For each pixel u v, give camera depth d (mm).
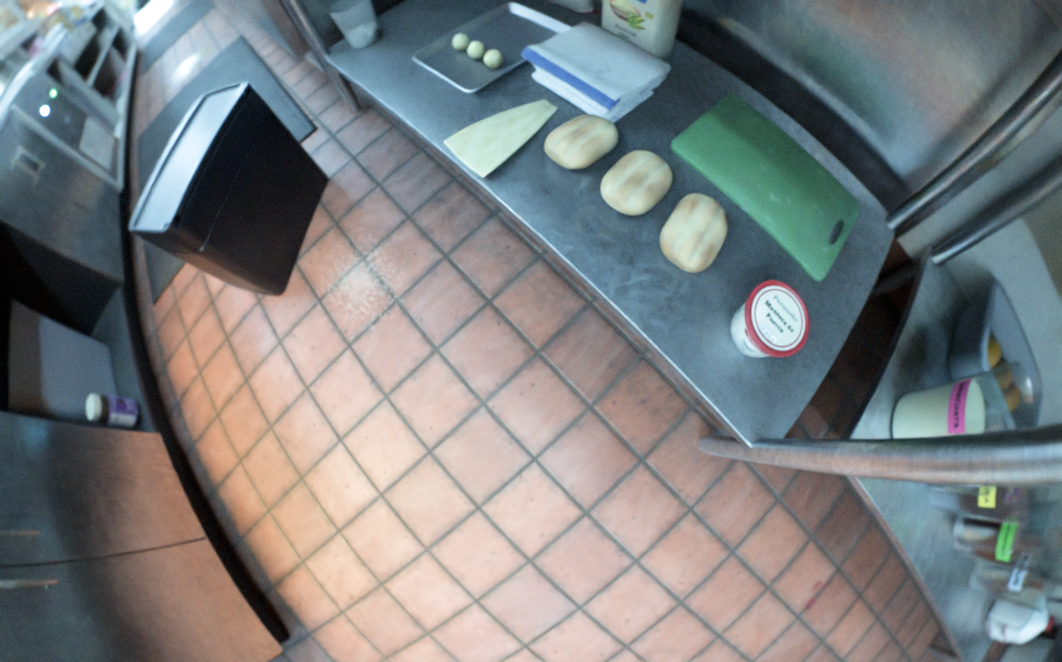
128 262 1045
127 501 480
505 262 881
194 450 823
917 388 476
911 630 468
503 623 667
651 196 581
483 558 713
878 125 520
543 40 754
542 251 881
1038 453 64
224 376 873
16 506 175
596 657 624
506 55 747
